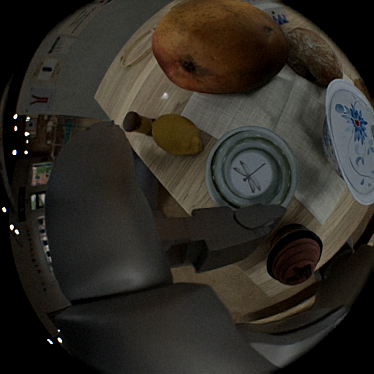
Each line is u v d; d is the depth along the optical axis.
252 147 0.119
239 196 0.134
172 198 1.286
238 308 0.999
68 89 0.764
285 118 0.101
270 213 0.064
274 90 0.099
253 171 0.123
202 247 0.050
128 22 0.479
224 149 0.131
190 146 0.134
